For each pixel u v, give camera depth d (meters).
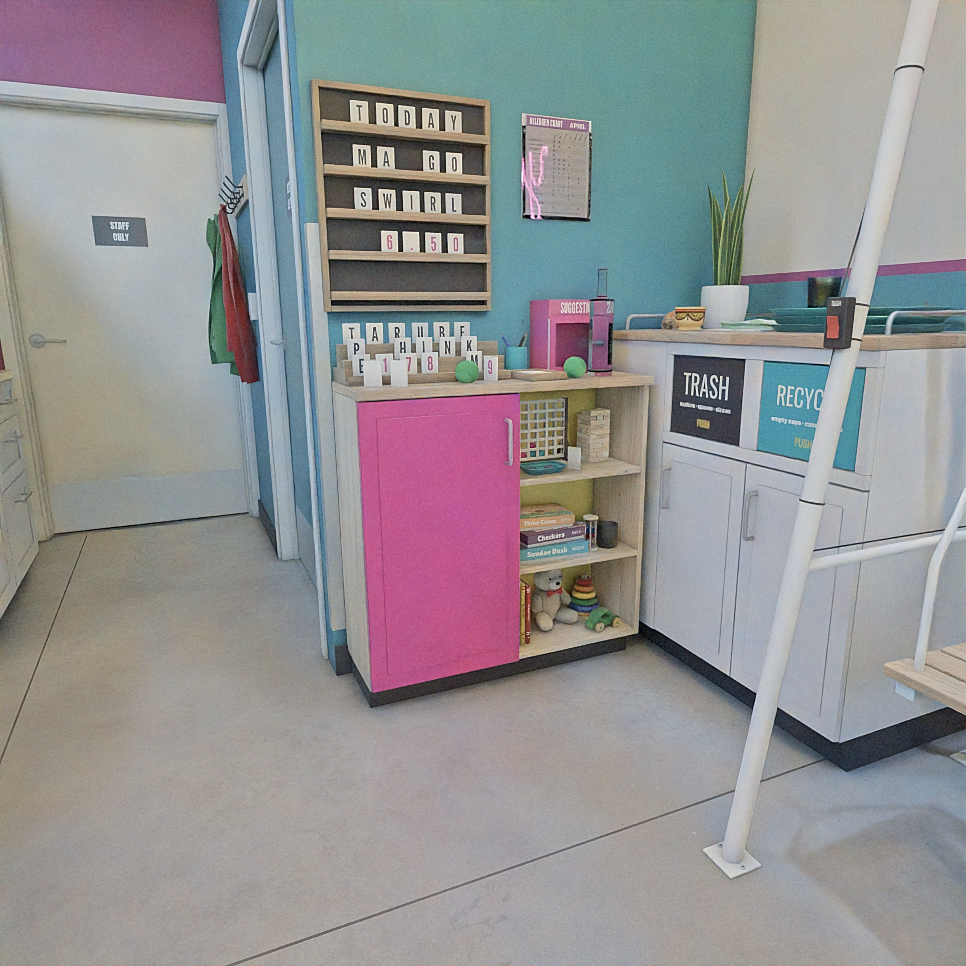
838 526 1.592
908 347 1.488
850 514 1.563
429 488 1.885
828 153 2.142
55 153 3.357
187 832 1.546
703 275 2.470
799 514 1.332
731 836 1.432
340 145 1.895
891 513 1.577
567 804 1.623
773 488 1.760
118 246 3.539
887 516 1.574
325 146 1.881
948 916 1.312
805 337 1.618
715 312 2.262
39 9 3.164
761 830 1.535
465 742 1.863
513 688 2.131
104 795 1.669
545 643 2.206
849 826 1.545
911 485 1.585
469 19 1.973
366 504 1.827
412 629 1.953
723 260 2.241
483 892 1.377
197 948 1.260
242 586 2.965
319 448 2.077
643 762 1.772
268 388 3.101
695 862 1.447
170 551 3.421
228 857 1.473
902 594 1.654
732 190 2.445
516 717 1.977
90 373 3.605
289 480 3.201
